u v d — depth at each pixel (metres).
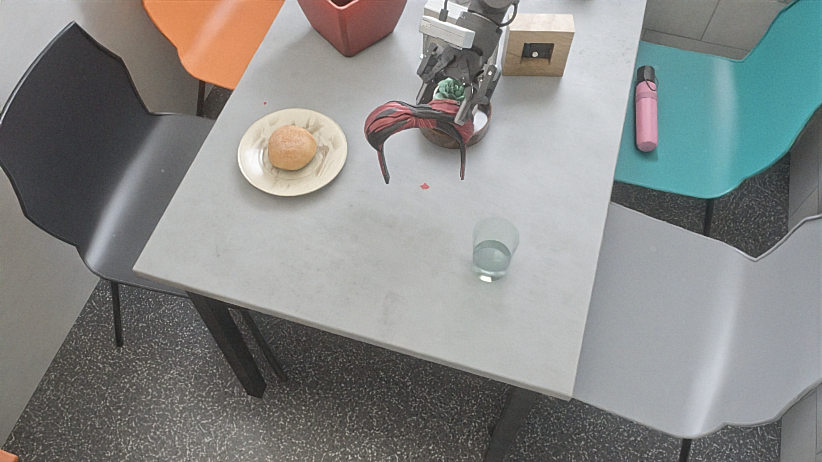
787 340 1.282
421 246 1.213
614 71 1.424
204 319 1.422
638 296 1.497
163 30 1.714
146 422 1.800
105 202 1.567
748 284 1.467
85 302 1.966
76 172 1.498
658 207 2.147
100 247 1.517
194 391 1.842
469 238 1.222
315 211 1.248
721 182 1.618
